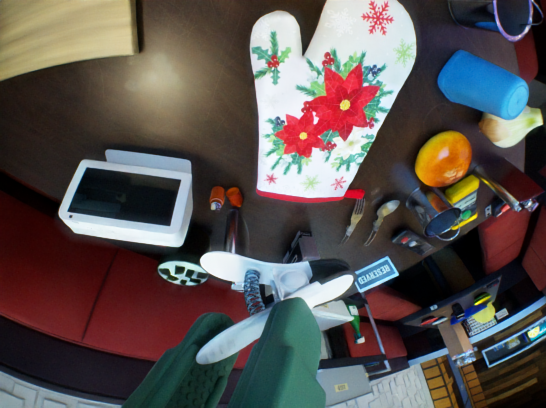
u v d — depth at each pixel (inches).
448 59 7.52
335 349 58.26
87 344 18.35
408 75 8.28
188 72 7.84
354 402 52.24
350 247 18.39
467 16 5.17
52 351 15.50
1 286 13.84
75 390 14.78
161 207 8.64
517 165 12.47
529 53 12.84
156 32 6.49
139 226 8.05
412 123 10.13
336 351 57.68
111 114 8.57
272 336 2.39
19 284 15.63
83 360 17.43
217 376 3.12
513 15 4.00
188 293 31.34
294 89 8.10
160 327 25.25
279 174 11.24
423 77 8.30
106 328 20.62
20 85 6.26
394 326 90.40
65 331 17.20
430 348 76.15
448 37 6.76
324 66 7.32
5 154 8.51
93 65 6.83
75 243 23.40
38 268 18.24
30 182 10.35
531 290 52.43
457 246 80.75
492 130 8.42
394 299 66.37
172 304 28.46
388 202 13.61
